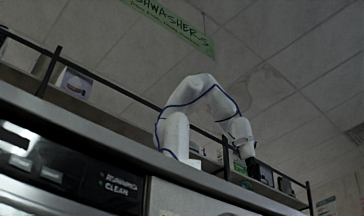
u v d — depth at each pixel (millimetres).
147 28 2688
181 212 688
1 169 461
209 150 4347
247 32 2674
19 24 2599
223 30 2675
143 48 2888
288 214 931
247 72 3095
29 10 2472
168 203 676
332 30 2536
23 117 536
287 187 2626
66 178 537
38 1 2398
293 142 4118
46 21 2597
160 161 679
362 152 4298
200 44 2224
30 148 513
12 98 506
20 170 483
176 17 2186
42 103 546
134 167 674
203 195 757
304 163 4597
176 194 702
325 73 3007
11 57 2949
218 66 3049
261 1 2382
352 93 3223
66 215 449
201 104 3541
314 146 4183
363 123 3855
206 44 2285
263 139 4082
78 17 2574
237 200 810
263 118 3709
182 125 997
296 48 2775
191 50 2893
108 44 2848
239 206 846
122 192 603
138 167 673
